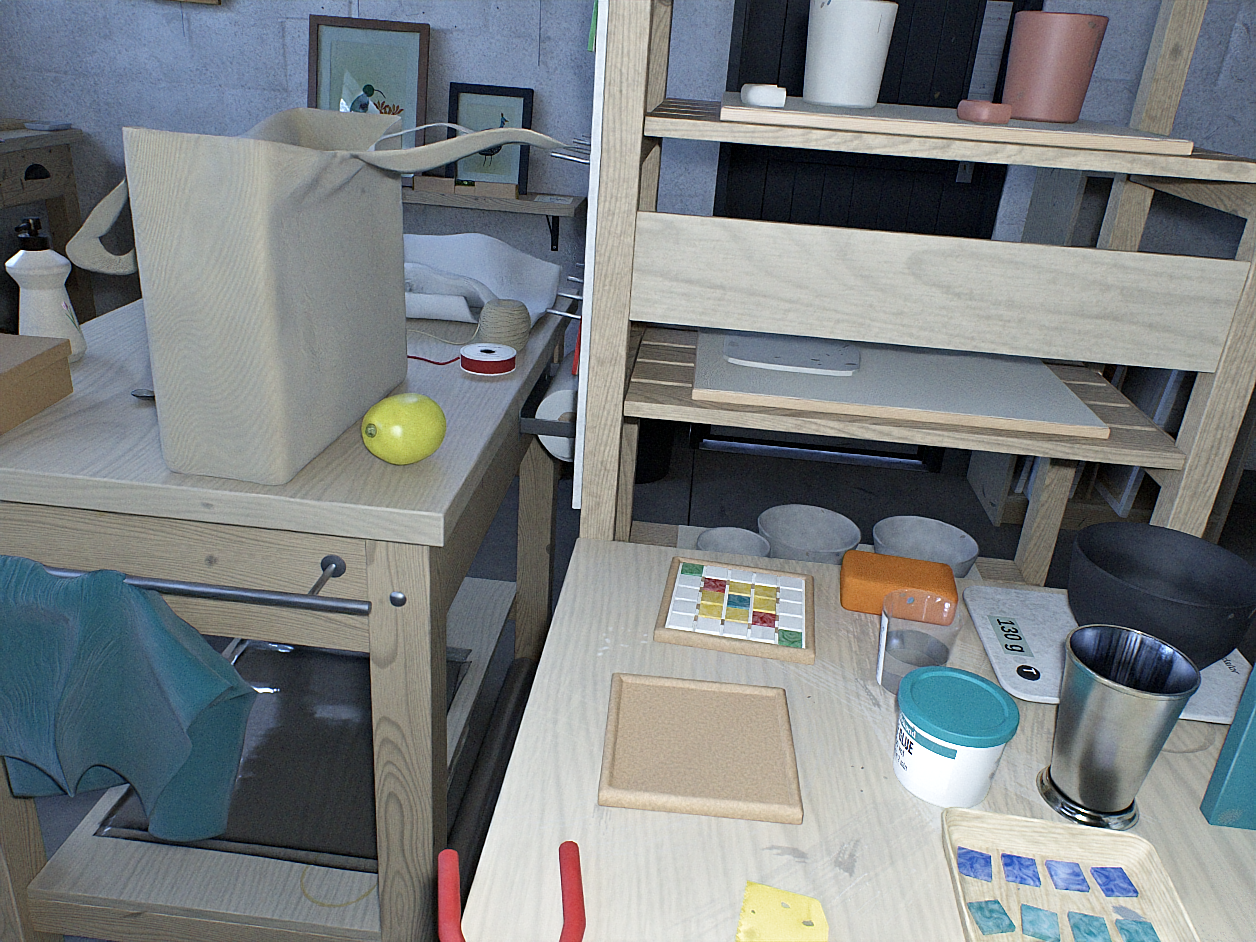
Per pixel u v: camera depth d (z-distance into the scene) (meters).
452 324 1.503
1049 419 0.943
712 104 1.077
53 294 1.188
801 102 1.005
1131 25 2.624
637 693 0.739
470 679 1.671
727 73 2.761
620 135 0.845
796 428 0.939
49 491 0.947
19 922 1.223
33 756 0.999
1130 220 1.131
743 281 0.889
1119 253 0.849
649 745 0.685
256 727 1.523
